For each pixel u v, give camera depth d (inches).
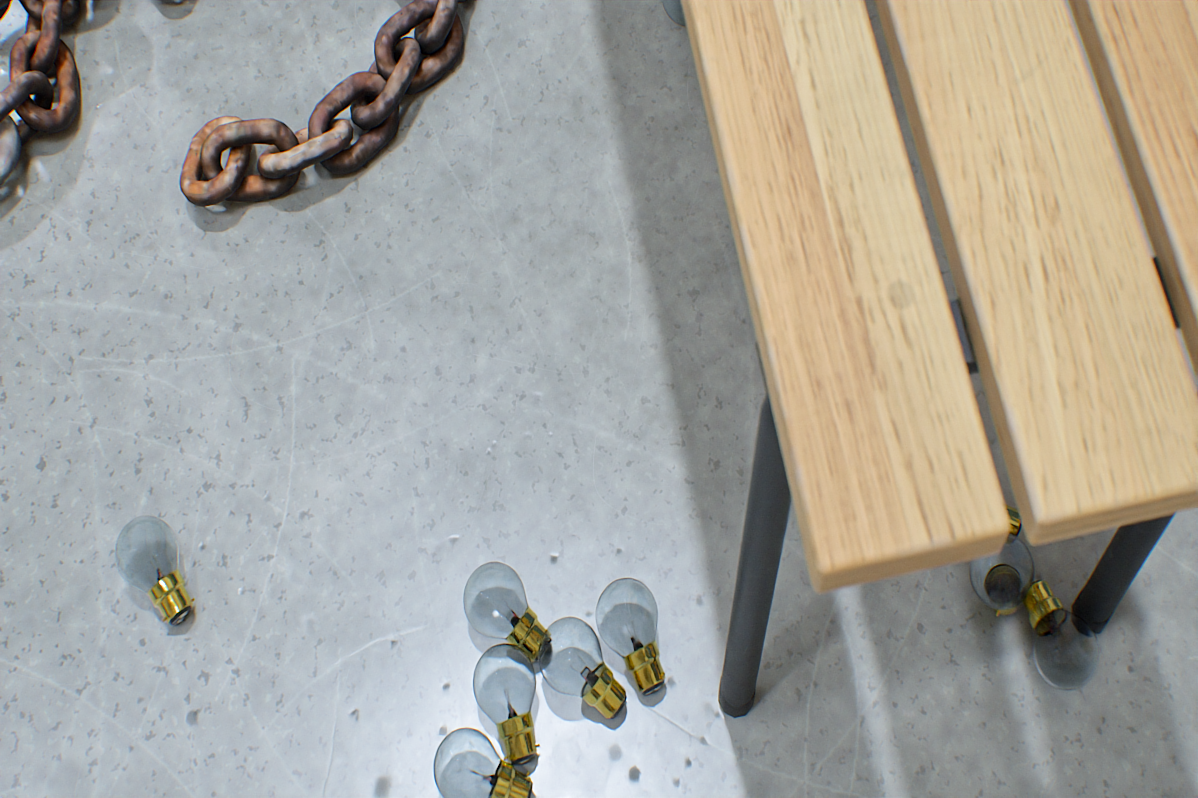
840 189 31.41
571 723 45.55
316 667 46.29
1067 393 29.65
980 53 32.60
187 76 54.32
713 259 51.29
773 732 45.37
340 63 54.44
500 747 45.32
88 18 55.32
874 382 29.79
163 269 51.45
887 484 29.00
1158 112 31.99
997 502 28.84
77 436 49.23
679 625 46.62
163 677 46.25
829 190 31.41
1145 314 30.25
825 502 28.89
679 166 52.65
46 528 48.08
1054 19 32.90
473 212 52.09
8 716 45.87
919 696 45.70
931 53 32.62
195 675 46.26
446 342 50.29
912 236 30.98
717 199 52.15
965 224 31.06
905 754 45.07
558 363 49.94
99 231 52.03
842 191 31.39
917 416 29.51
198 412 49.48
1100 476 29.00
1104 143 31.73
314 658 46.40
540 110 53.58
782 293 30.54
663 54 54.38
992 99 32.17
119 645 46.64
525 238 51.69
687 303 50.69
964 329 31.32
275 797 44.87
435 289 51.02
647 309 50.63
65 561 47.66
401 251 51.57
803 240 30.98
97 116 53.75
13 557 47.73
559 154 52.90
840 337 30.16
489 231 51.81
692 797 44.69
